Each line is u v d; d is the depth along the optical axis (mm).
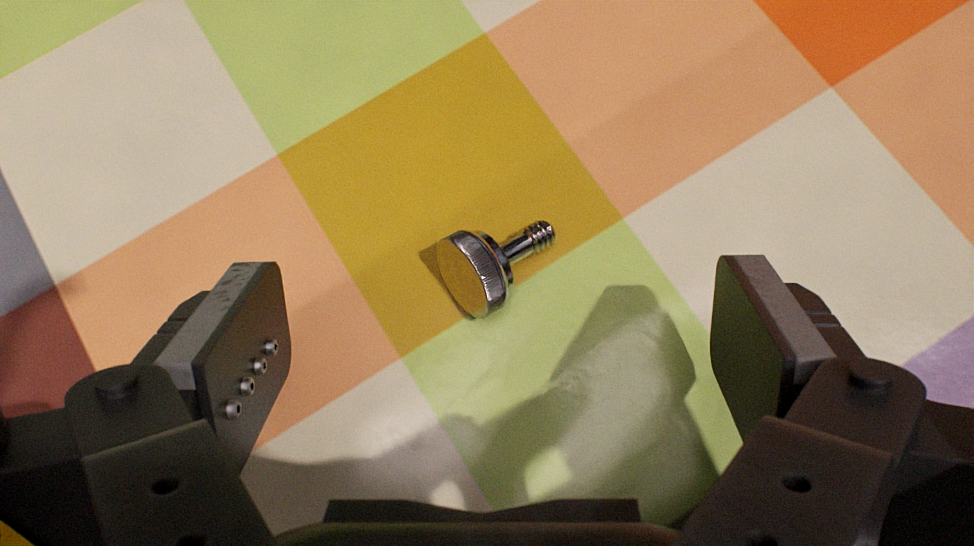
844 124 176
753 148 176
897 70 179
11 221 183
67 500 98
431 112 184
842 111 177
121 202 182
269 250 176
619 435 160
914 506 95
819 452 77
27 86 193
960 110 176
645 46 185
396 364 167
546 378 164
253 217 179
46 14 199
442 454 161
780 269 168
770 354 111
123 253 178
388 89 186
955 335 161
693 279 168
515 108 183
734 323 129
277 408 166
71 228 181
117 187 183
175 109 189
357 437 163
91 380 103
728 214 172
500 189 177
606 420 161
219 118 187
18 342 174
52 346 173
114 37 196
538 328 167
